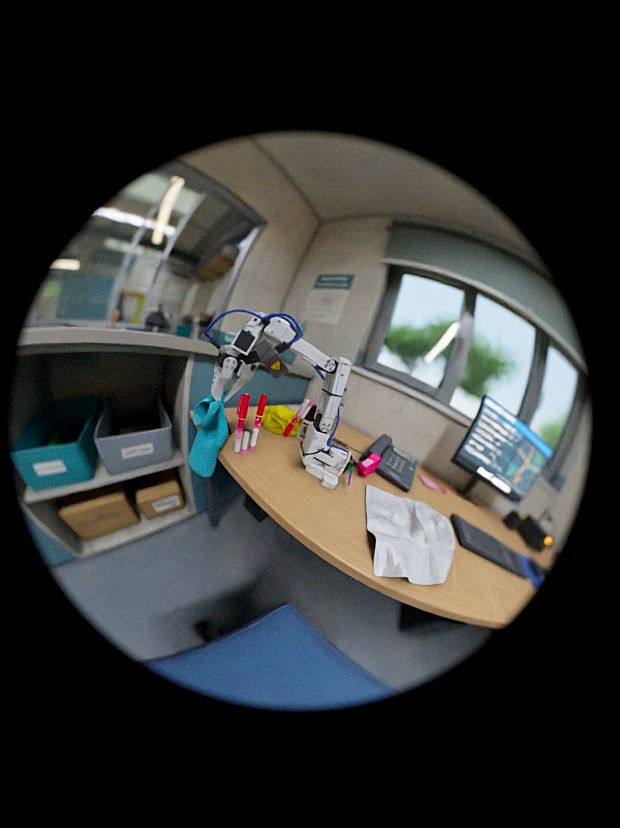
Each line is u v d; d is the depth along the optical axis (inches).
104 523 8.42
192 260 99.10
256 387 24.03
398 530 8.43
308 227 24.72
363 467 13.74
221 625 8.18
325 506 9.77
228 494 30.93
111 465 9.19
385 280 24.30
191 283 71.07
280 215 17.59
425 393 26.49
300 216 20.35
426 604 2.82
